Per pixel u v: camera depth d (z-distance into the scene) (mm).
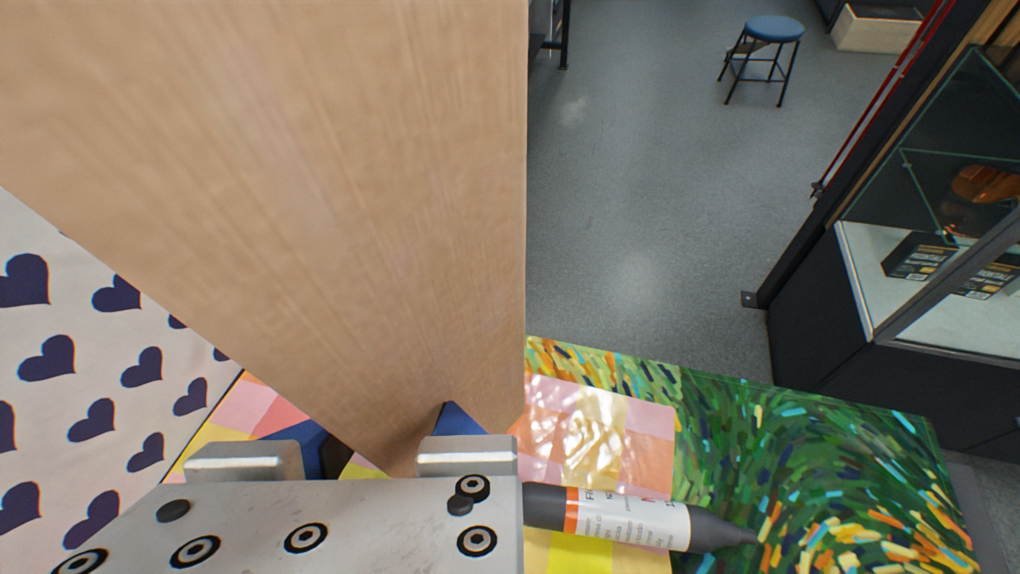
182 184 57
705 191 2118
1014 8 815
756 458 482
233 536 86
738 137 2396
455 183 96
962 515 441
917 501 448
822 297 1227
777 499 455
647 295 1731
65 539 404
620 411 521
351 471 488
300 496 98
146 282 60
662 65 2967
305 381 98
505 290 146
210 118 55
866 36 2911
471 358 159
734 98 2659
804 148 2310
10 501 357
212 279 67
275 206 68
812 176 2161
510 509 92
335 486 102
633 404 526
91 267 384
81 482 409
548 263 1859
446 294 120
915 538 428
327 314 91
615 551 430
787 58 2968
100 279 393
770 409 516
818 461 477
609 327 1643
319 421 111
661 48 3134
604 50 3147
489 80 84
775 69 2875
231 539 86
